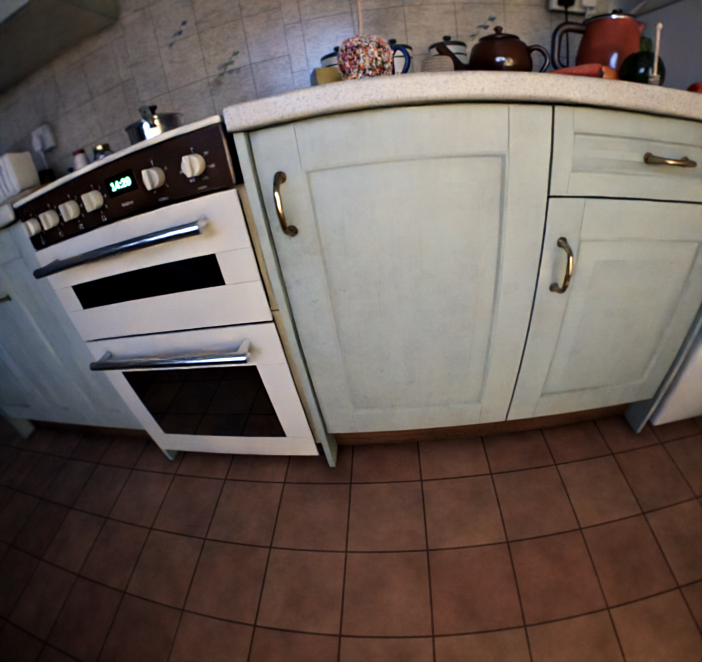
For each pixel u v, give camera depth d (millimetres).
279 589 623
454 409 751
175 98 822
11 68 624
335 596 601
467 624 509
